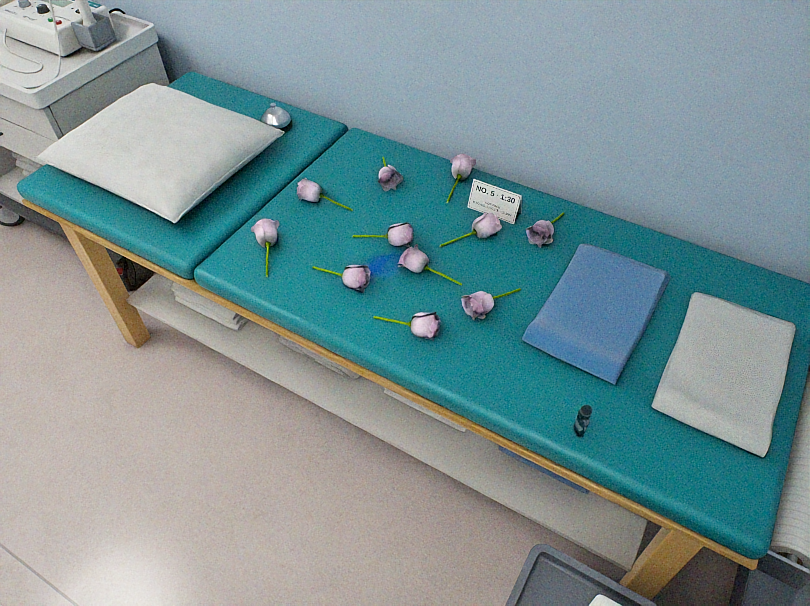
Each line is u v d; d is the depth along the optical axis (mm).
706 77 1280
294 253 1486
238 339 1905
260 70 1944
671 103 1352
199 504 1796
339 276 1436
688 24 1232
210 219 1568
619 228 1529
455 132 1709
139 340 2146
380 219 1560
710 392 1200
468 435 1685
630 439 1160
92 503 1802
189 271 1477
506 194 1518
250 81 2001
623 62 1347
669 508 1087
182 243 1513
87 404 2016
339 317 1358
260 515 1773
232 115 1691
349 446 1909
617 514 1541
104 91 1891
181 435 1940
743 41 1202
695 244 1494
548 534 1729
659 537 1273
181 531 1746
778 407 1201
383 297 1393
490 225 1478
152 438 1935
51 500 1809
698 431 1169
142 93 1769
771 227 1421
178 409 2001
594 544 1494
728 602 1611
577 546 1707
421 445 1668
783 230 1411
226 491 1820
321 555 1699
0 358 2139
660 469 1121
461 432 1691
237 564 1686
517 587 1031
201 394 2036
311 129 1814
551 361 1276
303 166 1717
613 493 1154
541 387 1236
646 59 1318
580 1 1309
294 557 1697
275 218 1567
